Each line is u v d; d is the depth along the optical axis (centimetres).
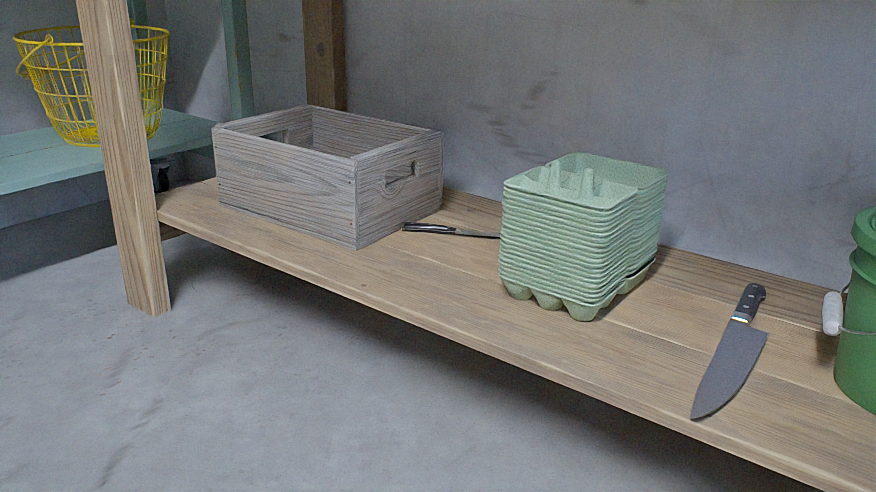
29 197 174.6
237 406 109.6
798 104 105.5
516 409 110.5
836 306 81.9
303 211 118.6
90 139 156.2
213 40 182.2
